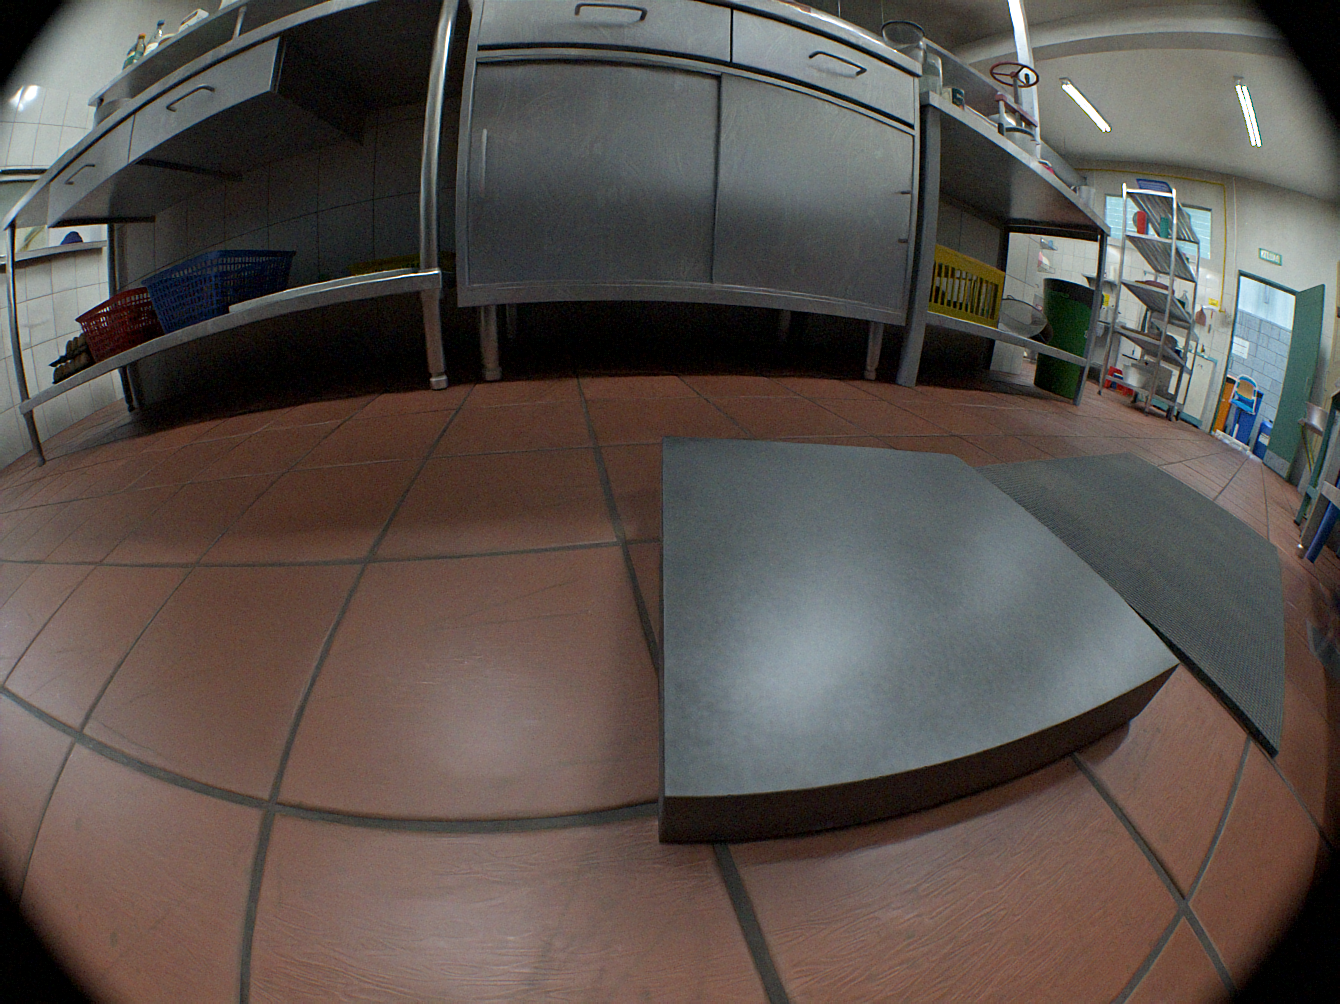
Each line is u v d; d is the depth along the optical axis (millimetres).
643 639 235
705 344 1312
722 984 79
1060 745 123
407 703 178
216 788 99
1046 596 182
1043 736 113
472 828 129
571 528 338
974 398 962
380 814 123
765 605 188
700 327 1368
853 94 612
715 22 503
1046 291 1330
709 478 305
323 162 811
